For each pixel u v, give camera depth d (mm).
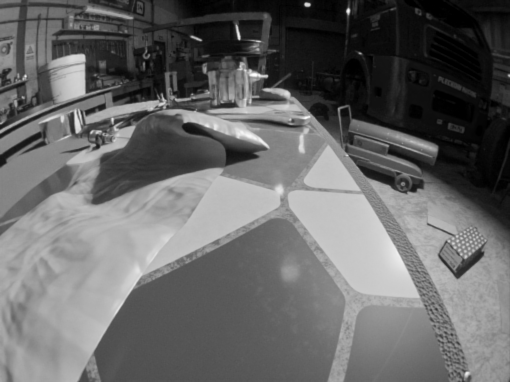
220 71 435
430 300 74
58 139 332
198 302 83
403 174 1689
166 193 150
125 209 134
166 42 5694
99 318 57
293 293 87
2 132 244
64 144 301
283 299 85
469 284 803
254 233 121
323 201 148
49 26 1510
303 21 8168
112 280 72
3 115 1248
